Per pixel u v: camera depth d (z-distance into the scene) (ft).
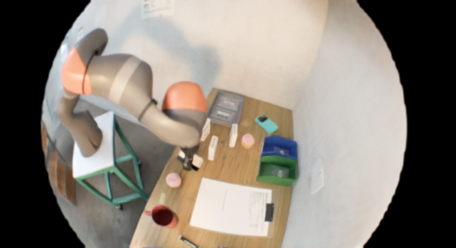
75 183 3.037
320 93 1.856
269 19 1.988
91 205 2.846
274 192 1.919
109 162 1.932
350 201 0.682
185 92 1.202
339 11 0.933
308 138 1.992
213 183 1.947
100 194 2.312
